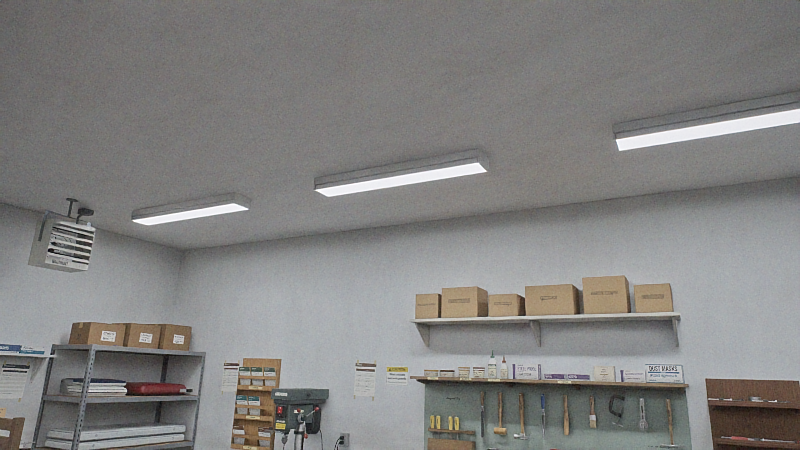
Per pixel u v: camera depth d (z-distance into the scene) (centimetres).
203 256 602.9
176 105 282.8
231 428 522.6
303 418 440.4
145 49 234.2
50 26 220.4
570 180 371.3
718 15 202.0
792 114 255.0
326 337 496.9
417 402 438.6
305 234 535.3
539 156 333.3
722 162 334.1
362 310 485.8
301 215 471.8
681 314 364.7
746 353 341.9
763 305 344.1
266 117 293.1
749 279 351.2
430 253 467.6
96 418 514.3
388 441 442.0
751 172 348.2
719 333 351.5
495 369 400.3
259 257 562.1
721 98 260.0
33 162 367.8
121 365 542.1
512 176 367.2
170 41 228.0
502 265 433.8
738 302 350.9
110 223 516.2
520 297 402.8
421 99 269.3
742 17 202.7
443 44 224.5
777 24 206.0
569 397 383.0
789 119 259.8
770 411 327.1
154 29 220.3
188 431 547.9
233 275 573.4
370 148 329.0
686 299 365.5
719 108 265.6
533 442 386.8
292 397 436.8
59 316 493.8
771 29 209.0
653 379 347.6
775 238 350.1
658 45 220.9
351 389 470.7
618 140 287.7
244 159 351.7
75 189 420.9
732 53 224.7
